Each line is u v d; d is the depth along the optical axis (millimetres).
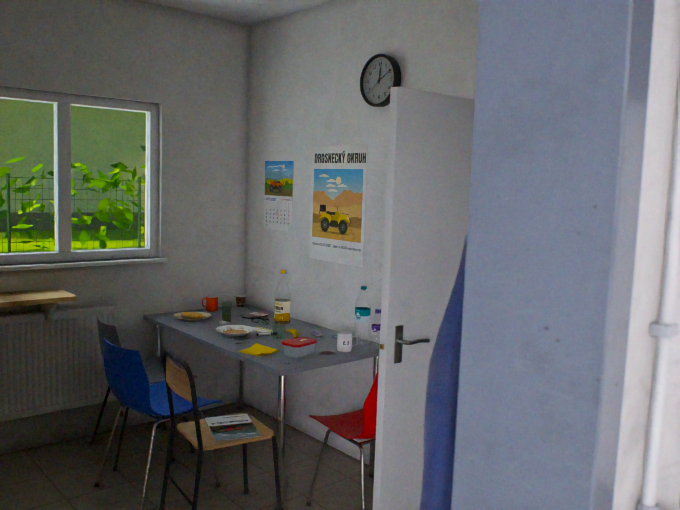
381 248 3609
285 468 3683
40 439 3851
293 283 4239
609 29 597
